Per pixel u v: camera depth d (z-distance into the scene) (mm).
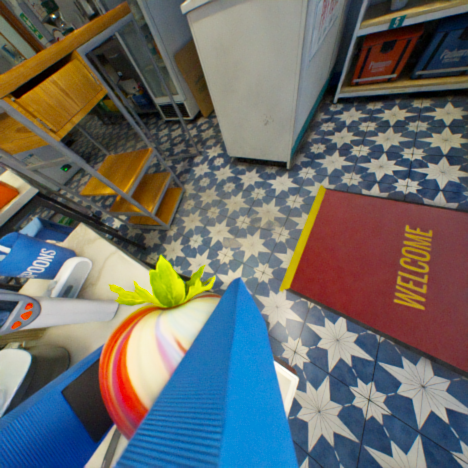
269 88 820
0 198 623
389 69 1150
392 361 621
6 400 174
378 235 834
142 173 1017
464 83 1023
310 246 911
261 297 869
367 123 1211
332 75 1461
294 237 969
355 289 757
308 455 577
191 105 1971
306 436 599
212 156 1617
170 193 1436
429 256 731
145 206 1147
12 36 2961
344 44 1321
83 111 700
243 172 1371
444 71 1047
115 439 171
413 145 1015
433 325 629
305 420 618
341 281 789
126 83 2813
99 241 349
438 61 1028
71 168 2431
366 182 994
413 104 1165
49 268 302
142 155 1059
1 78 496
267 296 862
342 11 996
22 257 267
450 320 622
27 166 828
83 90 693
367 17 1044
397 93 1261
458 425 516
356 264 803
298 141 1163
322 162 1168
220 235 1139
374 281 750
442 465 493
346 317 722
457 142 940
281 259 931
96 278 299
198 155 1693
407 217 832
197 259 1103
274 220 1064
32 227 1116
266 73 772
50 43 2855
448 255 713
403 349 627
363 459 539
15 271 267
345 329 706
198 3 670
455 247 719
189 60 1684
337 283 790
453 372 566
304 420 619
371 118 1222
